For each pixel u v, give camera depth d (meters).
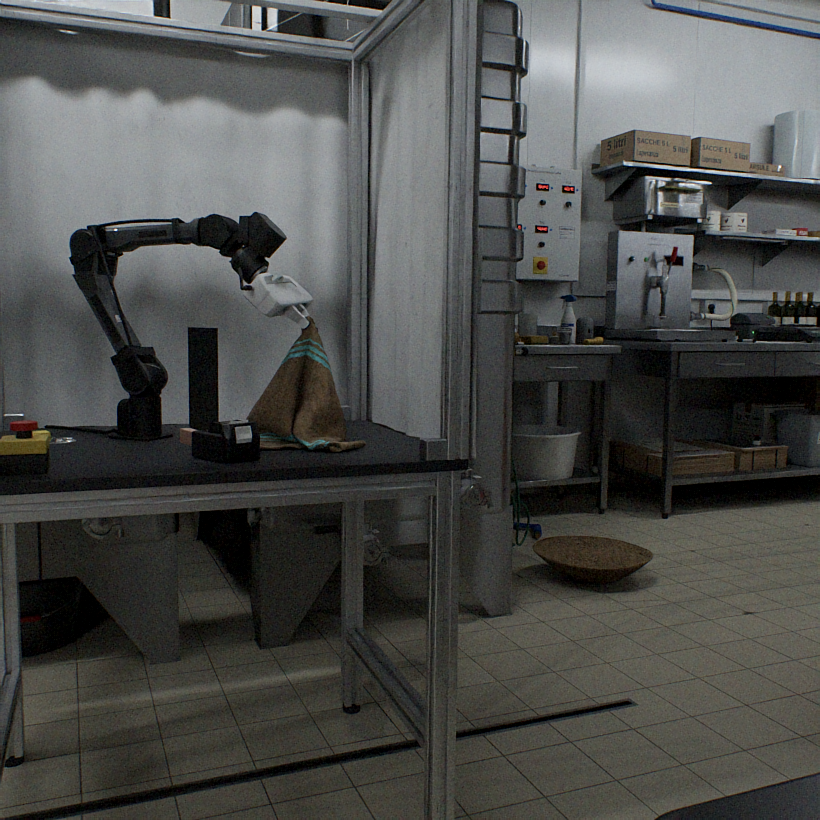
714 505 4.623
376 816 1.679
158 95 1.875
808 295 5.276
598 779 1.825
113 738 1.979
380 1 2.394
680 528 4.090
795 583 3.236
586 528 4.068
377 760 1.893
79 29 1.782
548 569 3.381
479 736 2.009
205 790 1.765
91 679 2.301
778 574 3.351
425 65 1.688
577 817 1.684
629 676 2.362
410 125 1.771
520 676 2.353
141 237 1.648
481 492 2.604
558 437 4.200
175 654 2.430
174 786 1.779
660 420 5.111
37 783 1.784
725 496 4.871
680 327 4.801
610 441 4.844
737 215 4.894
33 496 1.263
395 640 2.608
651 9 4.794
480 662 2.447
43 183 1.806
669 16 4.845
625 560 3.325
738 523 4.208
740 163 4.738
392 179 1.893
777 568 3.434
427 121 1.690
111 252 1.693
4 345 1.824
